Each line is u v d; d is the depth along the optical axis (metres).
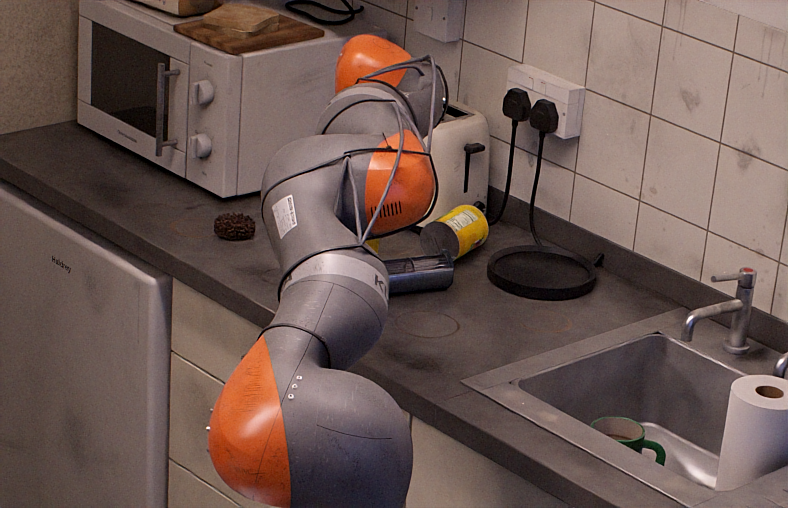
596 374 3.176
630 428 3.110
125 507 3.624
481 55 3.551
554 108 3.395
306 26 3.574
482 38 3.538
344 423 2.376
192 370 3.402
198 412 3.422
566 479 2.795
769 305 3.245
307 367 2.427
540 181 3.532
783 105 3.119
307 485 2.386
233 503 3.421
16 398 3.803
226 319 3.294
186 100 3.523
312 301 2.494
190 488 3.502
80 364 3.604
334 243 2.556
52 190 3.530
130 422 3.536
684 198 3.311
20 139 3.718
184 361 3.412
